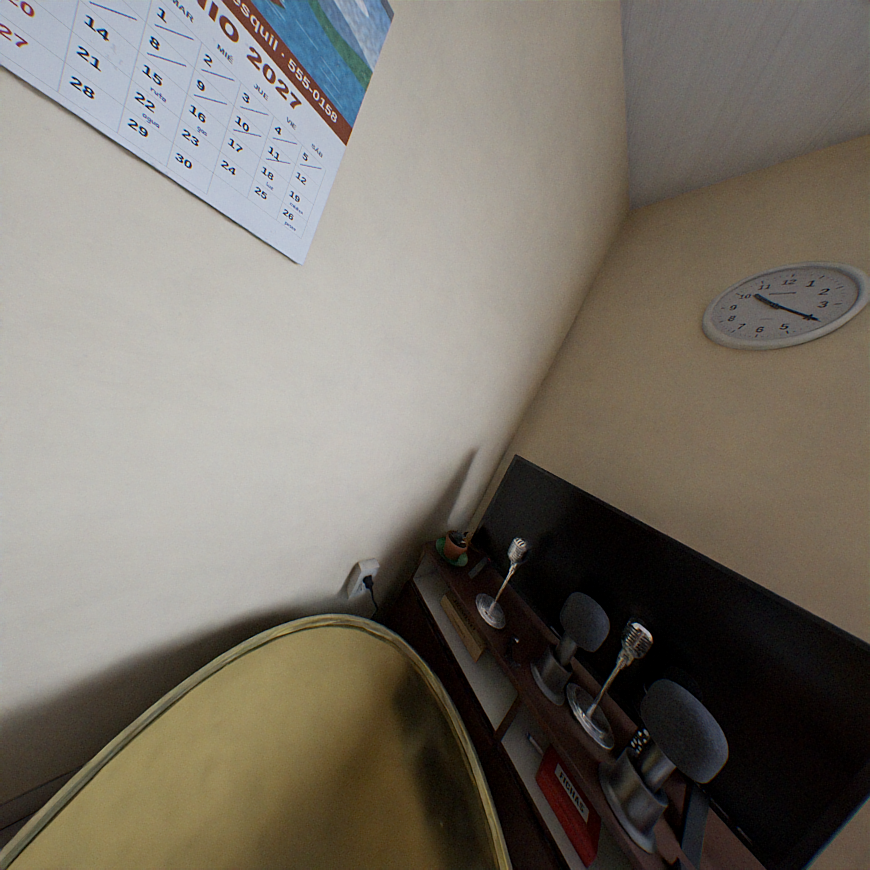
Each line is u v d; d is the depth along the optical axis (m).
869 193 0.568
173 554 0.422
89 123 0.229
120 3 0.218
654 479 0.712
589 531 0.608
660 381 0.764
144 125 0.247
